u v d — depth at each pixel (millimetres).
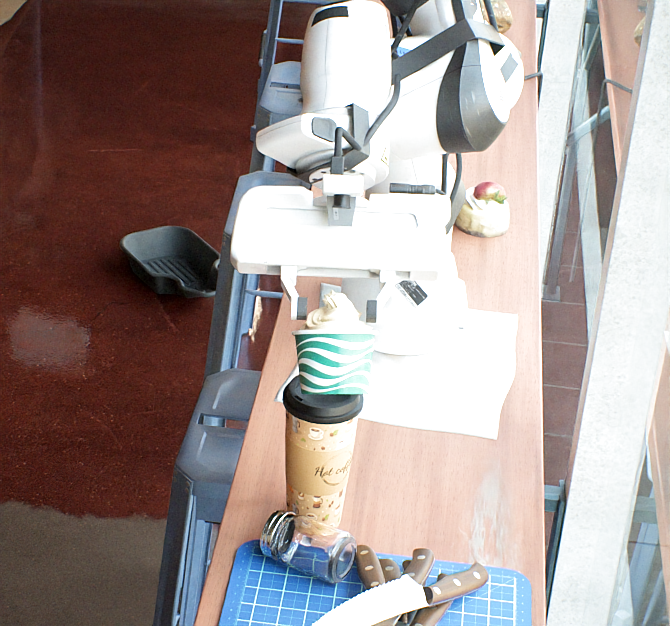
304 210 1521
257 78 5651
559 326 4013
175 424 3769
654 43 1570
